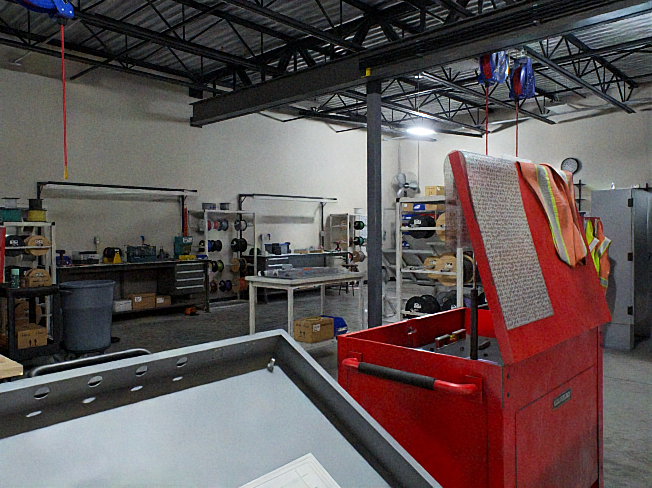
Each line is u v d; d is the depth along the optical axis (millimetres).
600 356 1800
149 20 6984
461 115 12877
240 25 7151
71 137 7941
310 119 11663
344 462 1170
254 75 9534
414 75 7452
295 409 1270
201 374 1264
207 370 1285
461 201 1312
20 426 968
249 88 8085
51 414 1014
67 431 992
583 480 1673
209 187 9735
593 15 4670
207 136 9694
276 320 8009
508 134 12076
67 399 1056
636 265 5935
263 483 1036
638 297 6009
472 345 1323
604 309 1773
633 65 9165
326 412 1301
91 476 926
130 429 1045
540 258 1507
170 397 1161
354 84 6732
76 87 7992
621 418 3863
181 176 9305
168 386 1189
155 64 8804
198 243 9572
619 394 4412
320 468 1126
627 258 5895
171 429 1081
